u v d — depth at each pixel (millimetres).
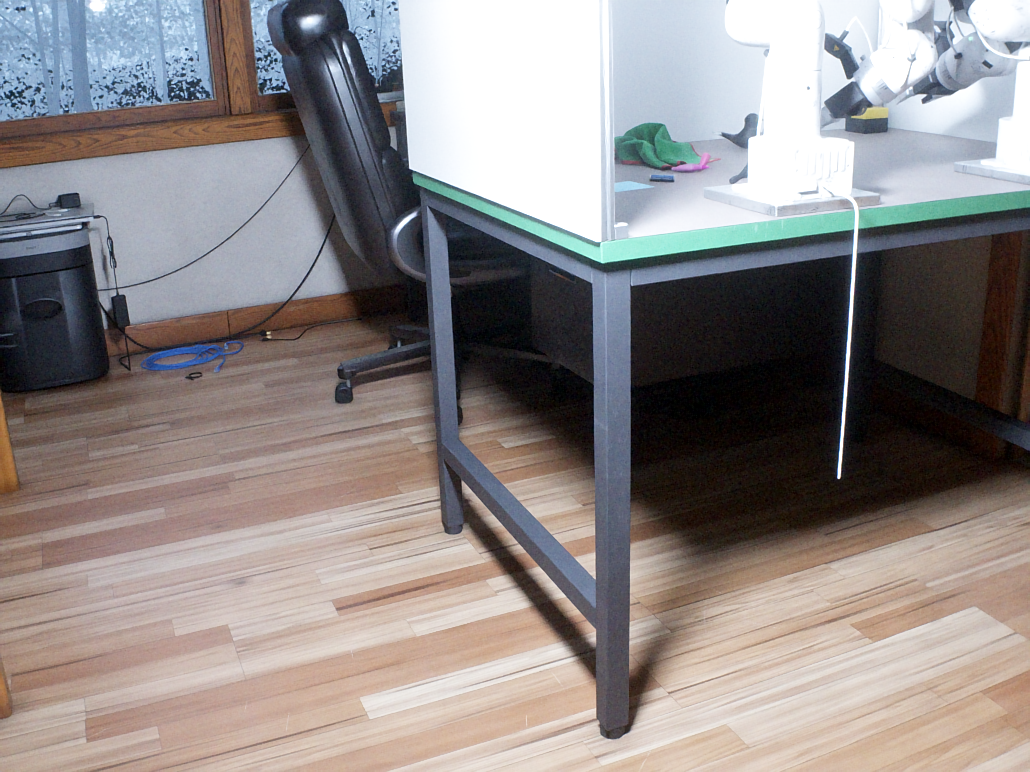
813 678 1695
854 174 1728
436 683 1745
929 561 2023
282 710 1692
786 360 3134
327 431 2845
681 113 2193
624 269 1342
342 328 3781
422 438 2765
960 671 1681
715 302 2491
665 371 2495
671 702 1661
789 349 2621
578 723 1626
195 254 3627
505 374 3215
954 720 1565
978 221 1538
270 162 3632
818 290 2602
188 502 2461
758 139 1492
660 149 1896
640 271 1352
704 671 1735
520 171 1500
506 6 1448
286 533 2288
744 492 2363
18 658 1860
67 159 3356
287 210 3705
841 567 2025
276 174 3653
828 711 1611
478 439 2739
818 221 1418
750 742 1556
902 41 1513
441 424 2156
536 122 1419
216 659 1839
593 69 1236
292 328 3815
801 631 1827
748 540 2151
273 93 3704
